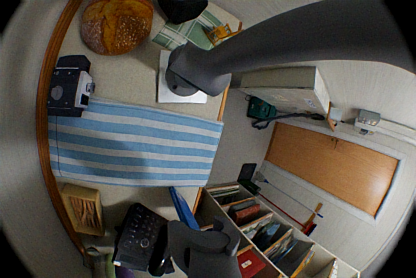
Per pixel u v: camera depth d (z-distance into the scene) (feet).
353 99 1.533
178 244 0.461
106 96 0.820
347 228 2.026
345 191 2.830
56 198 0.625
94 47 0.556
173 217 1.421
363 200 1.950
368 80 0.786
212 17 1.001
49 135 0.597
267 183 6.400
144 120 1.004
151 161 1.119
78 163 0.789
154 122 1.047
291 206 4.785
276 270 1.564
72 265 0.439
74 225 0.702
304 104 2.390
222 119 4.877
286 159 5.886
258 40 0.273
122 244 0.728
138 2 0.524
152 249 0.947
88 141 0.811
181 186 1.342
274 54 0.270
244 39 0.312
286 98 2.537
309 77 1.546
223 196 5.055
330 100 2.294
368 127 1.769
